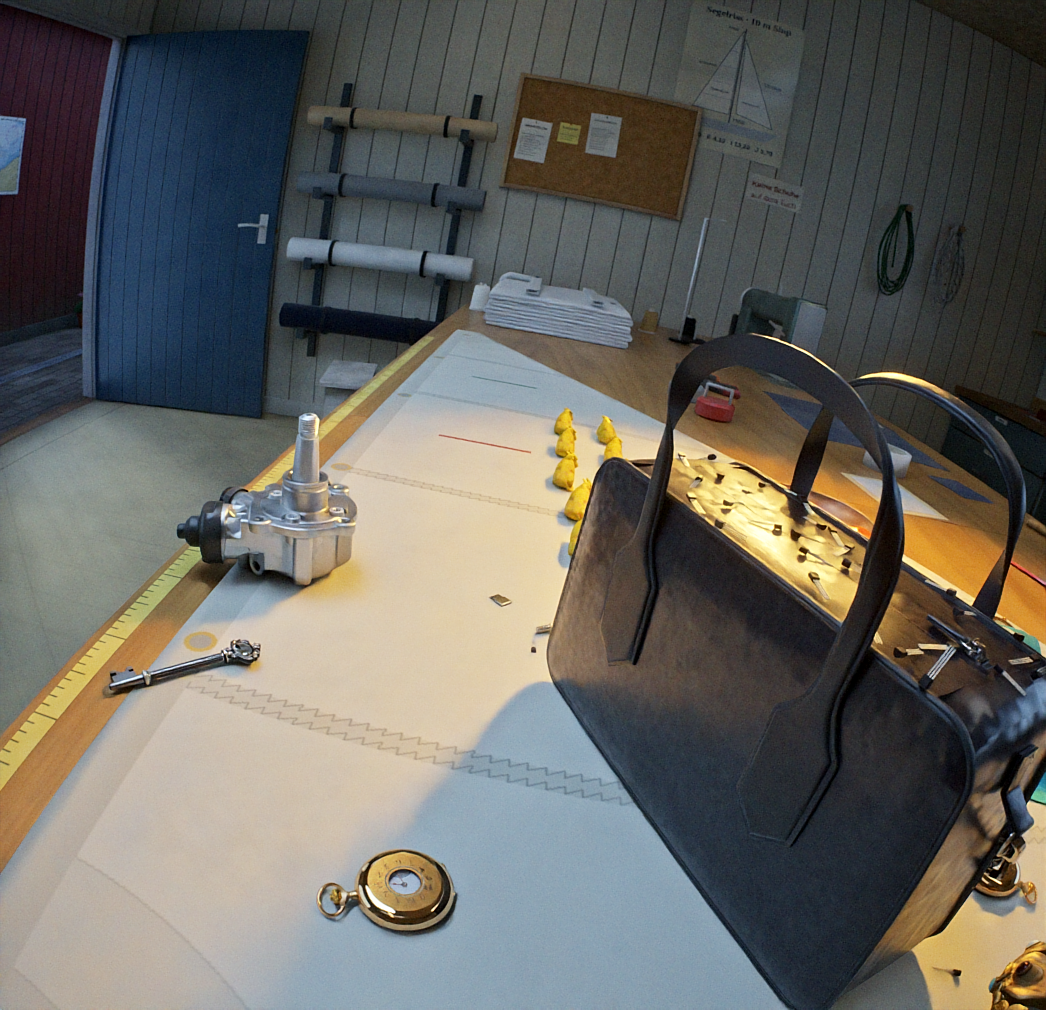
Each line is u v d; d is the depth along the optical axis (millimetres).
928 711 219
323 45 2701
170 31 2590
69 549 1856
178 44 2476
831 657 255
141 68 2497
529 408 1258
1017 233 3033
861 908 234
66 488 2220
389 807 362
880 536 231
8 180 3459
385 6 2631
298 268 3167
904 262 3060
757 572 307
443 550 674
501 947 289
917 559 904
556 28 2703
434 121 2746
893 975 286
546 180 3003
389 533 685
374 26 2674
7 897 225
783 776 276
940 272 3152
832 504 992
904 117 2822
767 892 285
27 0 1636
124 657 420
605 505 426
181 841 299
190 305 3052
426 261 3009
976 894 342
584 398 1421
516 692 488
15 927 212
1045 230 3011
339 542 582
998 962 288
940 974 284
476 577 636
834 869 249
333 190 2874
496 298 2171
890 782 229
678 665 356
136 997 209
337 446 894
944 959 294
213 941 251
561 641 482
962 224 3038
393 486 800
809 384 265
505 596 614
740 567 317
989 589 297
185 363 3172
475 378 1416
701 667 338
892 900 223
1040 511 2675
